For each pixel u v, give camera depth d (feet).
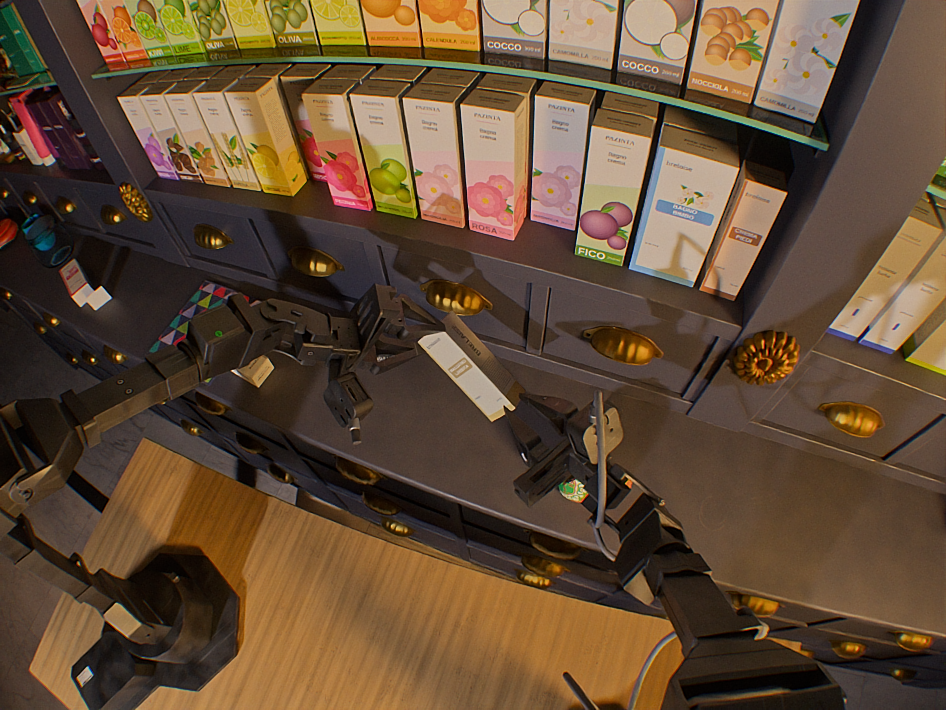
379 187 2.181
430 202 2.139
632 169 1.592
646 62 1.281
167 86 2.215
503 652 1.829
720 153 1.434
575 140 1.750
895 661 2.450
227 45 1.813
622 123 1.522
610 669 1.730
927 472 1.847
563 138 1.767
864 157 1.006
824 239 1.271
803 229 1.288
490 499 2.252
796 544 1.909
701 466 2.210
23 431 5.745
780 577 1.840
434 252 2.199
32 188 3.622
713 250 1.745
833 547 1.859
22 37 2.272
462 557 4.117
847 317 1.585
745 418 2.163
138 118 2.386
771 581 1.839
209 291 3.198
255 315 1.581
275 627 1.954
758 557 1.914
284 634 1.934
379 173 2.107
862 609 1.657
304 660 1.864
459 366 2.099
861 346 1.636
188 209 2.807
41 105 2.636
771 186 1.375
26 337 6.838
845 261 1.283
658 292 1.889
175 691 1.778
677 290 1.886
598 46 1.311
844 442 2.007
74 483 5.223
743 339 1.781
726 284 1.782
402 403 2.585
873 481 1.993
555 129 1.749
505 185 1.886
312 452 3.171
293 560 2.130
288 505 2.287
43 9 1.678
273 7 1.588
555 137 1.779
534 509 2.202
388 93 1.767
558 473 1.726
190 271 3.357
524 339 2.512
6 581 4.470
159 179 2.798
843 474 2.050
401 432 2.492
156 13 1.749
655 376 2.296
